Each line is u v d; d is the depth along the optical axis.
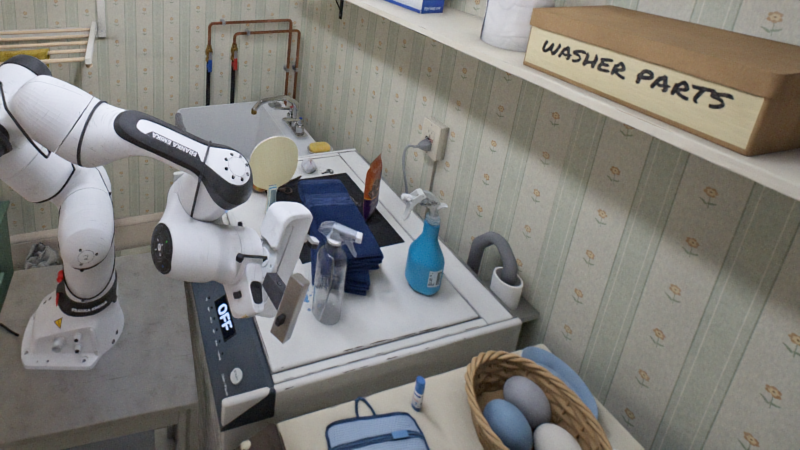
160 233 0.657
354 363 0.828
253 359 0.835
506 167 1.064
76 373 0.882
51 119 0.657
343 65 1.824
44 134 0.659
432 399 0.771
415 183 1.397
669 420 0.757
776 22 0.620
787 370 0.620
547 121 0.958
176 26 2.012
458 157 1.215
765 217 0.636
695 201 0.714
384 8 1.182
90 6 1.887
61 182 0.826
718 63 0.522
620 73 0.628
